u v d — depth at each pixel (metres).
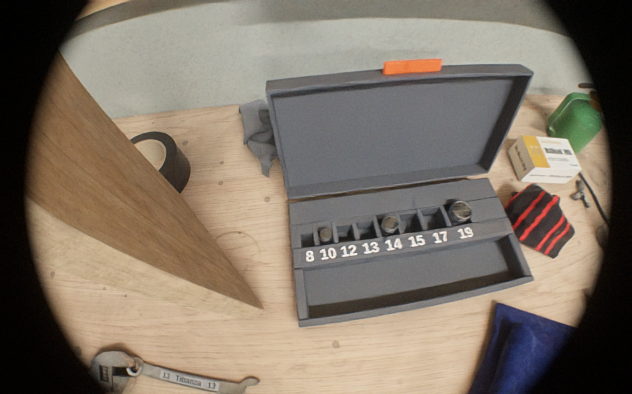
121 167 0.154
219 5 0.329
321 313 0.294
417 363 0.268
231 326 0.293
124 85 0.421
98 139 0.143
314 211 0.333
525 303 0.292
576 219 0.345
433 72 0.245
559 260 0.316
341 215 0.329
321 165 0.332
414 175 0.352
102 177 0.108
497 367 0.240
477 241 0.312
